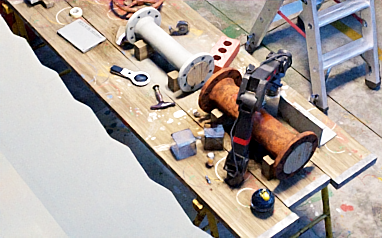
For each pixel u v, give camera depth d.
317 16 3.798
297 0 4.362
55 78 0.871
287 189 2.779
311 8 3.770
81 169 0.762
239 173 2.731
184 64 2.992
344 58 4.006
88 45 3.317
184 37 3.390
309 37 3.891
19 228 0.711
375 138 3.989
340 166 2.862
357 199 3.695
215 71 3.204
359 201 3.686
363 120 4.083
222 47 3.258
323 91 3.998
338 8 3.929
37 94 0.853
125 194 0.762
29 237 0.711
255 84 2.580
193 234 0.728
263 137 2.763
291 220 2.678
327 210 3.294
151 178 3.771
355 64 4.408
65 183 0.749
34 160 0.782
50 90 0.862
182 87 3.055
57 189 0.743
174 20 3.476
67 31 3.384
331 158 2.890
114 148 0.796
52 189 0.741
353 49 4.060
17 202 0.722
